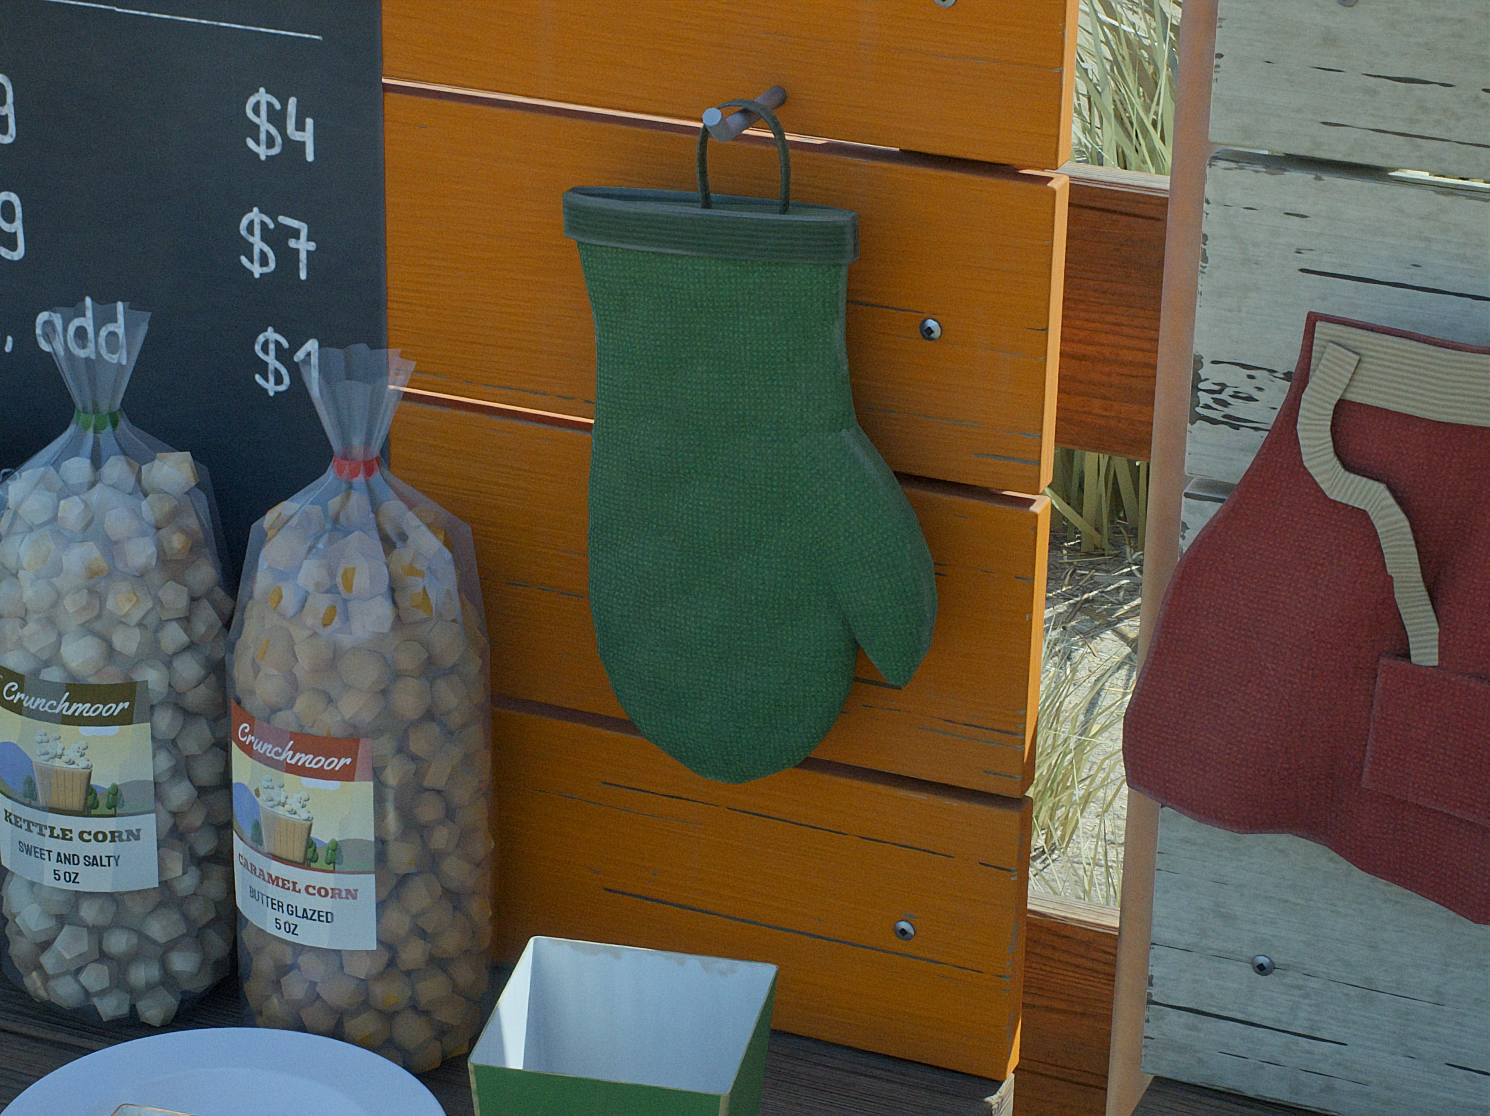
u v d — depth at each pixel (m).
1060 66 1.483
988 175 1.514
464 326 1.631
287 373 1.674
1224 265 1.487
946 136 1.512
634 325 1.541
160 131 1.654
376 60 1.599
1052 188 1.504
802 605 1.558
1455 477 1.440
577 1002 1.465
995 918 1.638
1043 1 1.476
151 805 1.641
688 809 1.678
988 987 1.652
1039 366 1.534
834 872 1.661
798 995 1.692
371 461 1.577
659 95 1.555
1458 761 1.476
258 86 1.626
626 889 1.707
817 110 1.530
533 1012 1.461
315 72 1.613
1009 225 1.516
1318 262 1.472
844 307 1.515
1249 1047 1.612
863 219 1.540
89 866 1.648
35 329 1.718
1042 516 1.565
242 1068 1.599
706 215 1.509
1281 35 1.444
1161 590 1.682
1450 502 1.446
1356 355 1.431
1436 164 1.439
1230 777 1.515
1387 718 1.487
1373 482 1.442
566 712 1.695
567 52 1.564
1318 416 1.446
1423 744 1.483
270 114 1.629
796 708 1.580
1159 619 1.512
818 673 1.569
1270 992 1.599
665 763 1.674
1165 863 1.595
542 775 1.702
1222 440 1.515
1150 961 1.616
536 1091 1.372
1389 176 1.458
